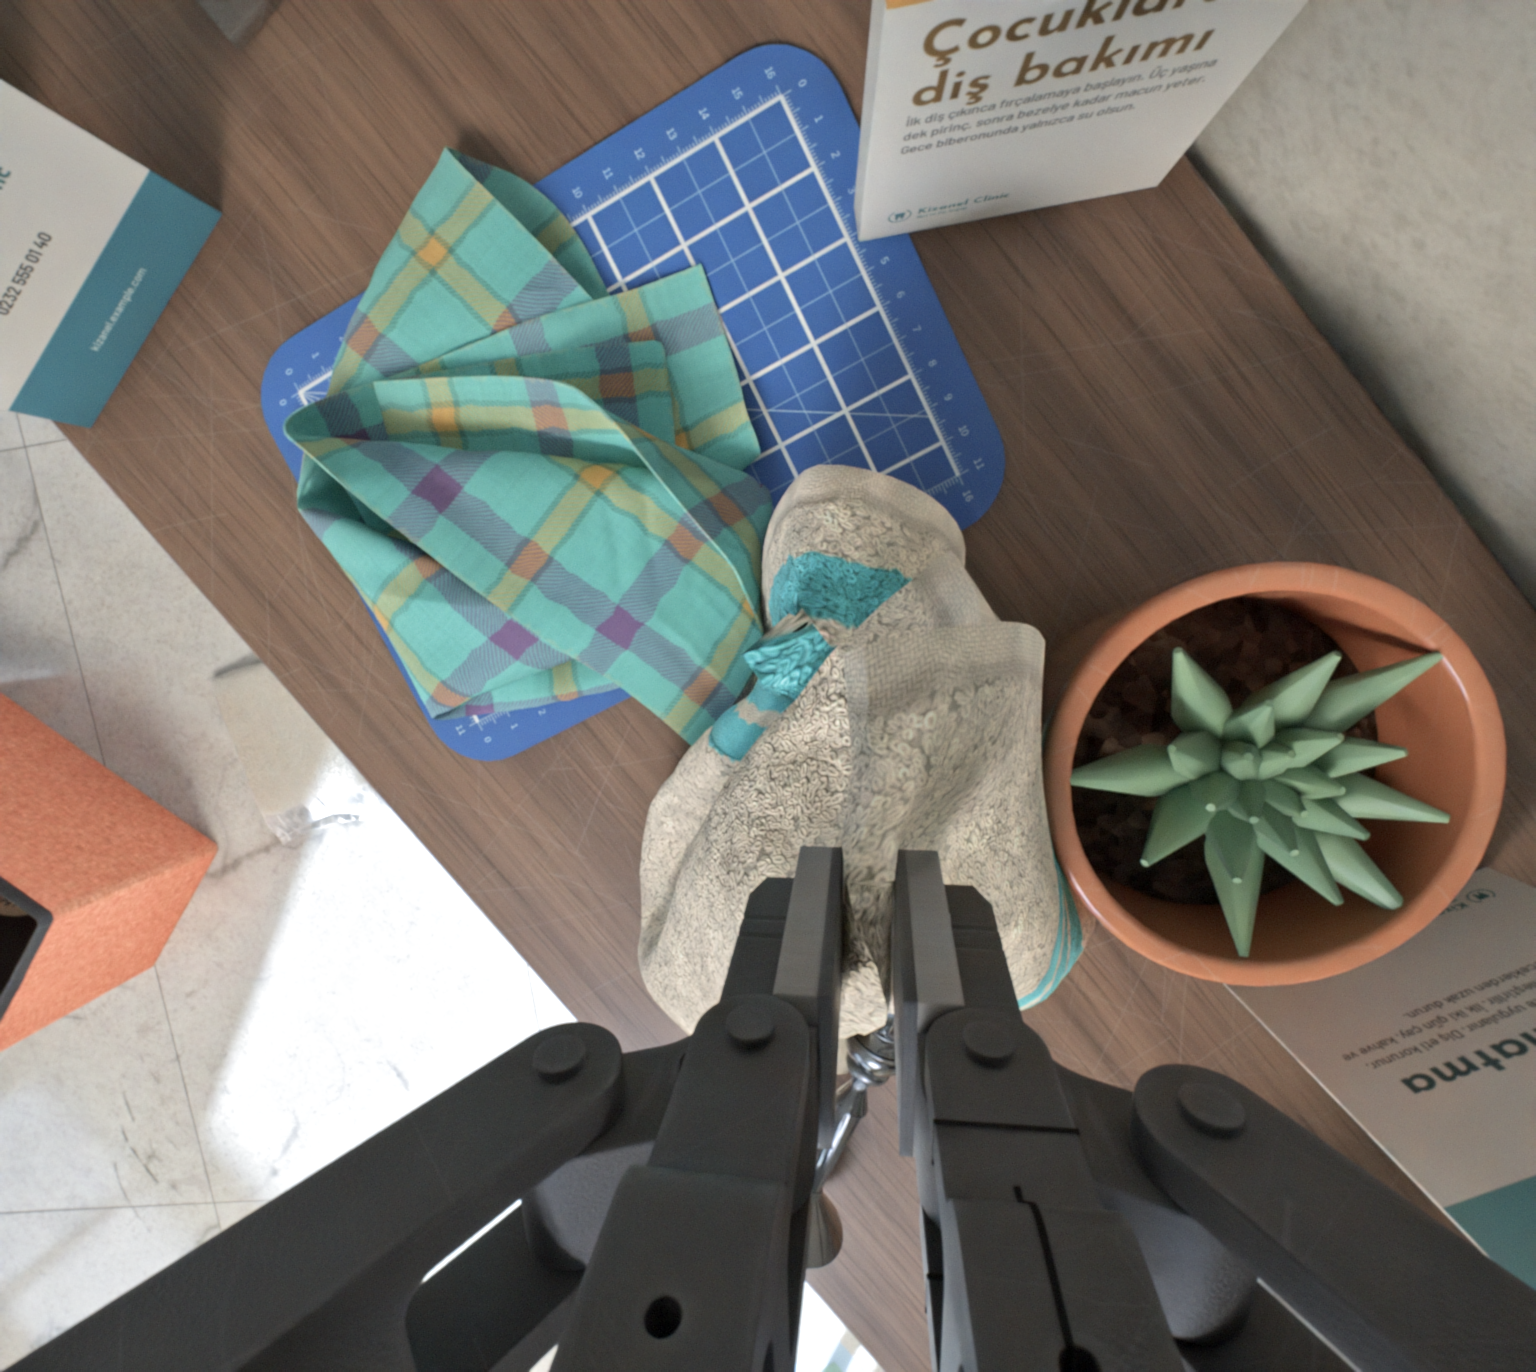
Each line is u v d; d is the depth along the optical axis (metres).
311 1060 1.157
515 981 1.106
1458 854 0.184
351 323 0.260
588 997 0.305
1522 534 0.257
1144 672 0.211
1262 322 0.248
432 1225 0.059
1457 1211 0.174
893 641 0.105
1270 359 0.249
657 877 0.264
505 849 0.299
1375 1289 0.052
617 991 0.303
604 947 0.301
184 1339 0.051
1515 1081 0.194
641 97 0.257
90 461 0.293
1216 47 0.180
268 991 1.148
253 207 0.274
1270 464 0.254
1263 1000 0.259
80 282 0.252
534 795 0.295
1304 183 0.234
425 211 0.255
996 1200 0.058
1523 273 0.198
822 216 0.254
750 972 0.093
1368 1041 0.225
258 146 0.271
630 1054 0.081
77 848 0.977
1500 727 0.179
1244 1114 0.064
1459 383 0.237
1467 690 0.179
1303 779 0.183
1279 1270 0.055
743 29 0.251
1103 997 0.285
